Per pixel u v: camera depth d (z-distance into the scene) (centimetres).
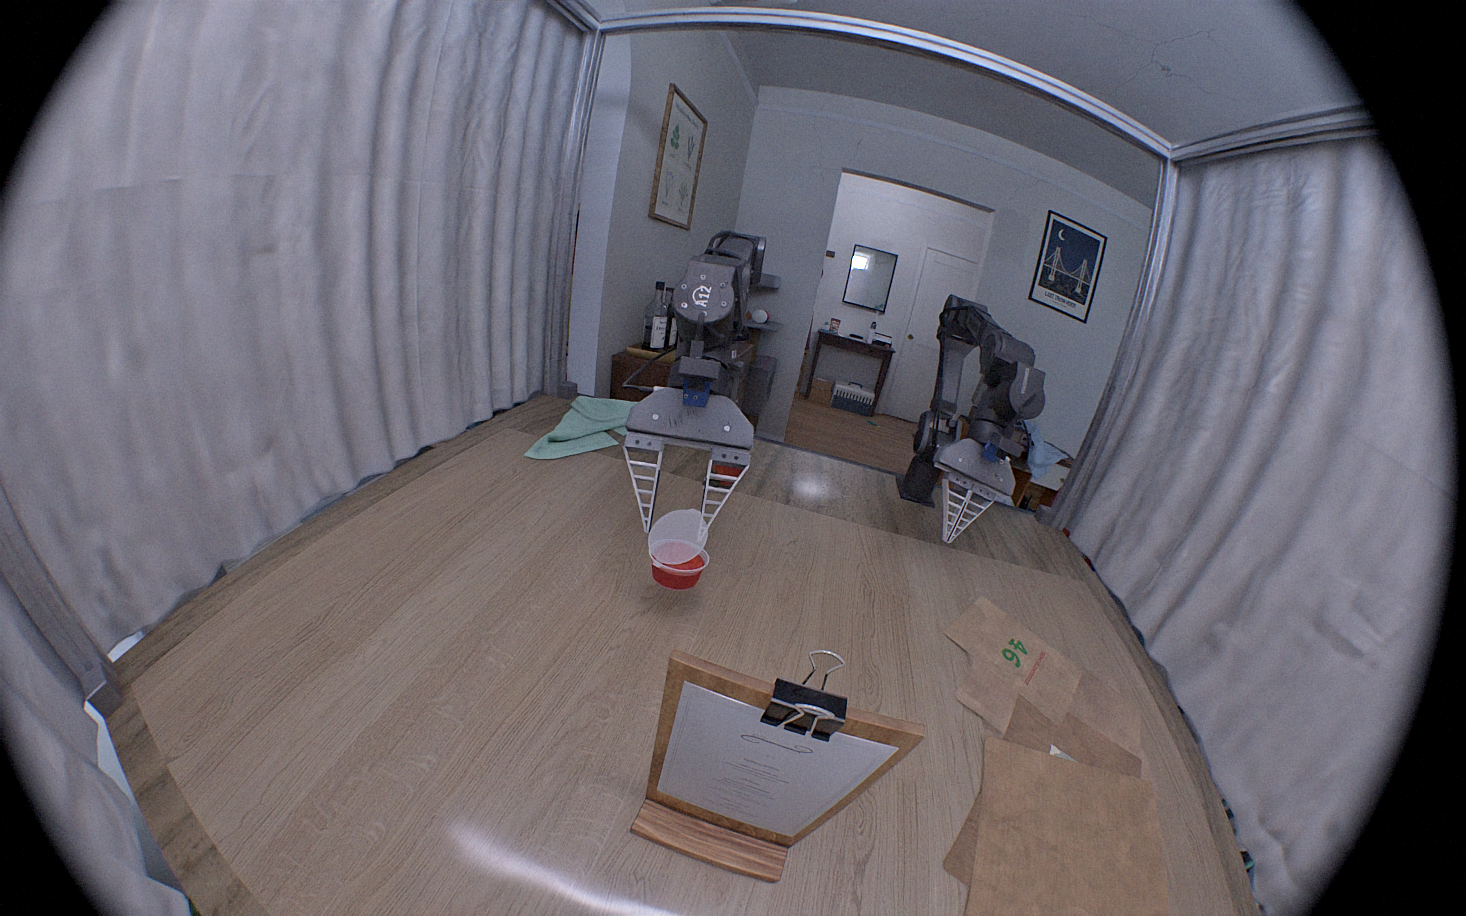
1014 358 49.2
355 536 44.8
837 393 473.2
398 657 32.3
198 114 13.0
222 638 24.5
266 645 26.8
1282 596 19.9
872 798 27.9
